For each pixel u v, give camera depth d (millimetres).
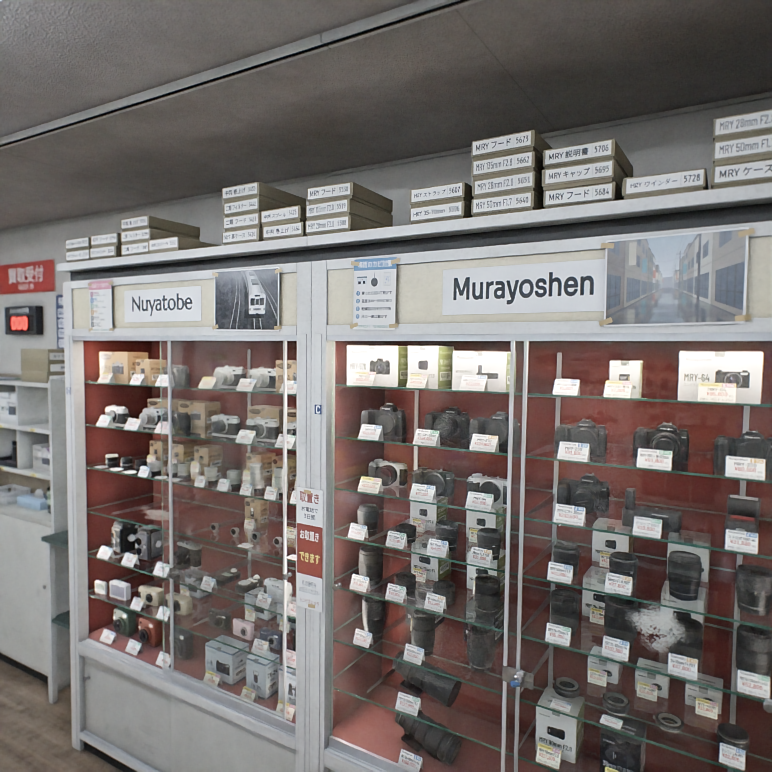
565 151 1458
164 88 1607
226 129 1925
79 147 2120
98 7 1251
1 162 2308
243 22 1298
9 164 2332
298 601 1967
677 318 1346
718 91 1613
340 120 1837
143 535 2582
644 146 1787
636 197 1369
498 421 1734
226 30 1331
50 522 3090
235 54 1438
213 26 1316
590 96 1649
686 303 1335
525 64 1470
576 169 1440
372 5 1228
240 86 1610
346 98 1677
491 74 1524
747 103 1650
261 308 1988
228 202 2048
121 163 2295
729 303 1292
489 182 1555
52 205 2990
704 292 1316
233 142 2044
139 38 1372
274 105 1731
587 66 1478
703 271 1315
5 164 2333
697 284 1322
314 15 1267
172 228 2352
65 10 1265
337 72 1522
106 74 1554
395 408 1942
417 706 1843
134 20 1297
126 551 2684
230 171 2376
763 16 1259
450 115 1788
